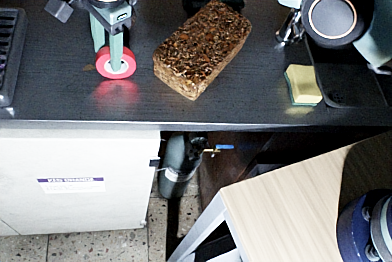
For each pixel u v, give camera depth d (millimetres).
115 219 1144
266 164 869
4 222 1057
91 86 632
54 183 791
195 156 984
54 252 1298
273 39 798
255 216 539
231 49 670
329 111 724
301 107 714
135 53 691
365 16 278
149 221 1426
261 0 858
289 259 517
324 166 614
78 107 605
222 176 1166
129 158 708
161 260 1363
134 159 715
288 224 545
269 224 538
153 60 637
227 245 1290
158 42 719
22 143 604
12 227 1105
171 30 744
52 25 682
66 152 654
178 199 1498
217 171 1231
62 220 1087
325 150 878
